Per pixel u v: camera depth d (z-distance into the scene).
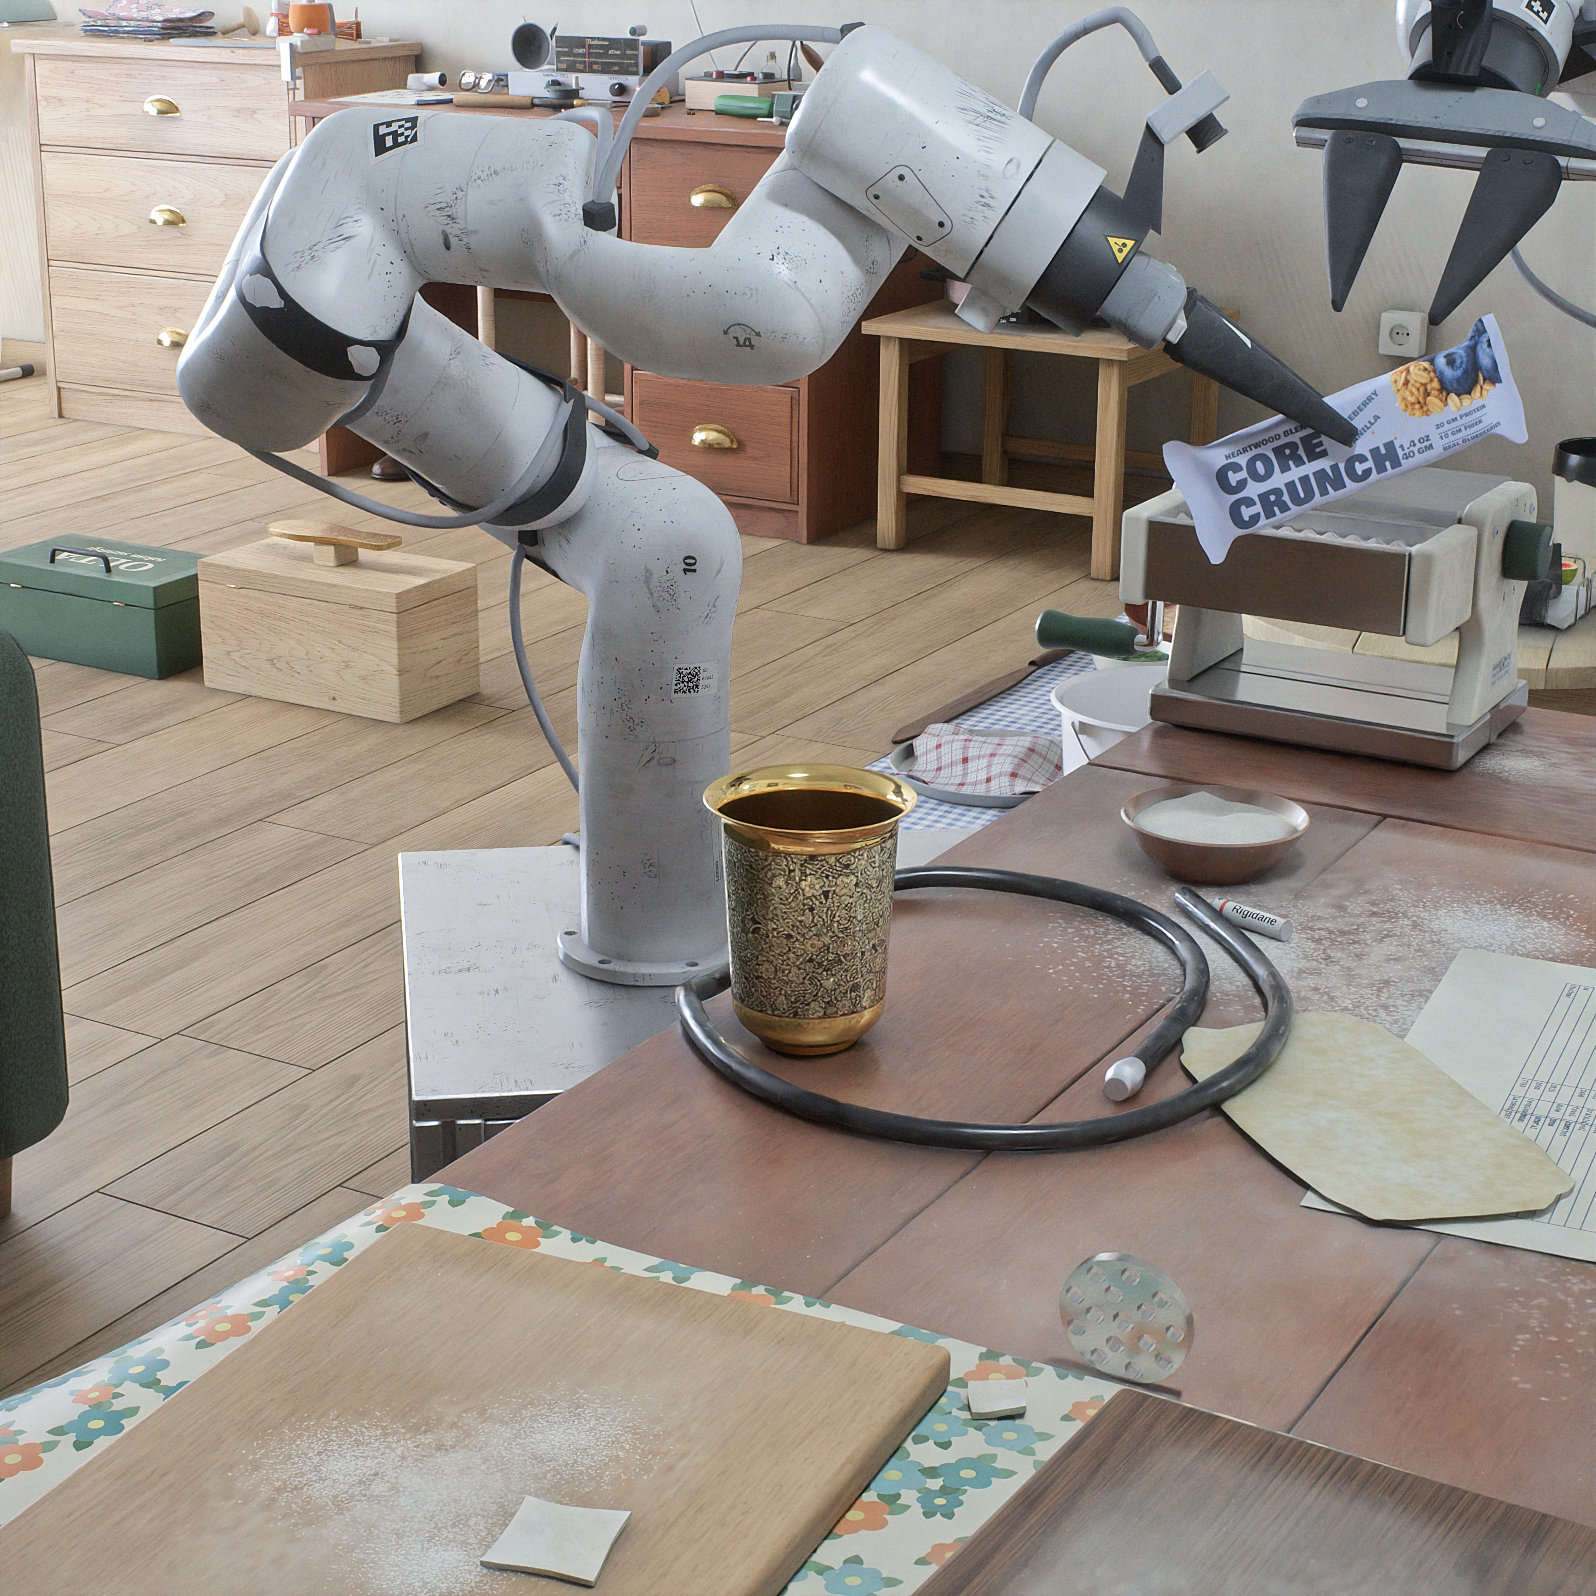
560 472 1.672
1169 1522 0.865
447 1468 0.893
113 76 6.062
